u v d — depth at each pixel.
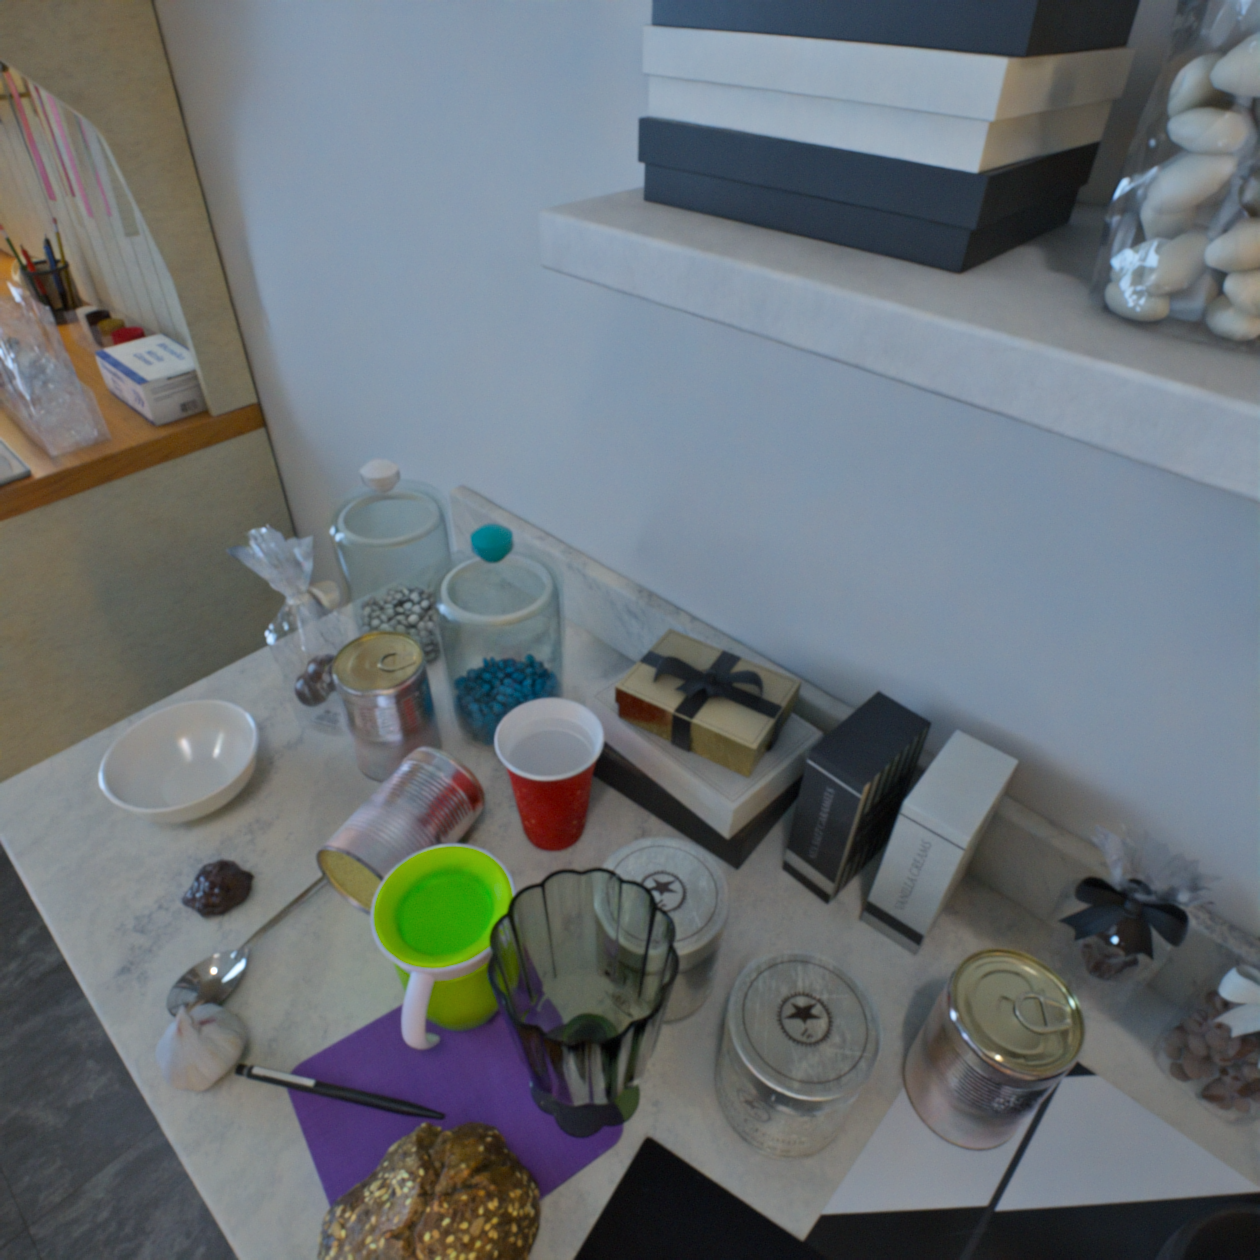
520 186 0.667
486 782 0.711
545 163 0.638
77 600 1.174
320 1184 0.475
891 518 0.571
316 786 0.704
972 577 0.548
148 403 1.155
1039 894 0.604
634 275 0.343
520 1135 0.494
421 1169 0.448
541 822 0.626
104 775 0.651
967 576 0.550
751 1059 0.442
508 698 0.746
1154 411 0.233
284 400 1.185
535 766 0.665
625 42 0.540
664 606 0.775
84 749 0.731
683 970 0.505
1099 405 0.242
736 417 0.624
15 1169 1.237
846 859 0.595
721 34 0.316
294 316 1.044
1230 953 0.515
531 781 0.585
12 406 1.228
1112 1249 0.453
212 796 0.640
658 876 0.530
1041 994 0.459
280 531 1.373
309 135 0.839
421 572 0.946
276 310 1.072
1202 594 0.451
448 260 0.776
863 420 0.550
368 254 0.864
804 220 0.330
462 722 0.741
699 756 0.633
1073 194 0.354
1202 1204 0.470
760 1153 0.492
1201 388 0.224
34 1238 1.169
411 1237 0.423
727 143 0.334
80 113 0.925
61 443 1.137
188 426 1.181
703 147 0.342
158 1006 0.554
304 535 1.379
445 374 0.868
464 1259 0.416
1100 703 0.525
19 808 0.679
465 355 0.828
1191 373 0.232
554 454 0.802
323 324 1.001
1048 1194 0.475
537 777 0.576
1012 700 0.570
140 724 0.696
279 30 0.792
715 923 0.504
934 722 0.628
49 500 1.084
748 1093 0.457
